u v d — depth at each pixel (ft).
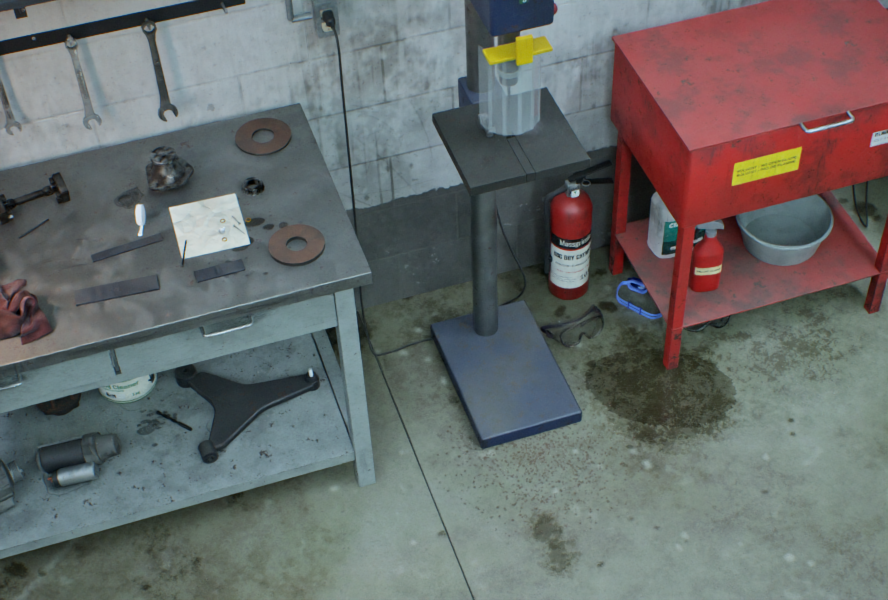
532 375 14.784
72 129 12.862
